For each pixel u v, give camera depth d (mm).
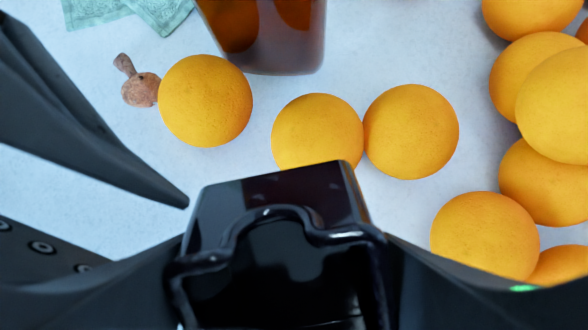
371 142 309
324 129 291
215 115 304
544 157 290
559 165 283
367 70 374
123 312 91
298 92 373
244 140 368
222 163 365
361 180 358
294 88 374
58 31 394
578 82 234
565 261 286
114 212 362
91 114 129
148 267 104
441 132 291
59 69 126
